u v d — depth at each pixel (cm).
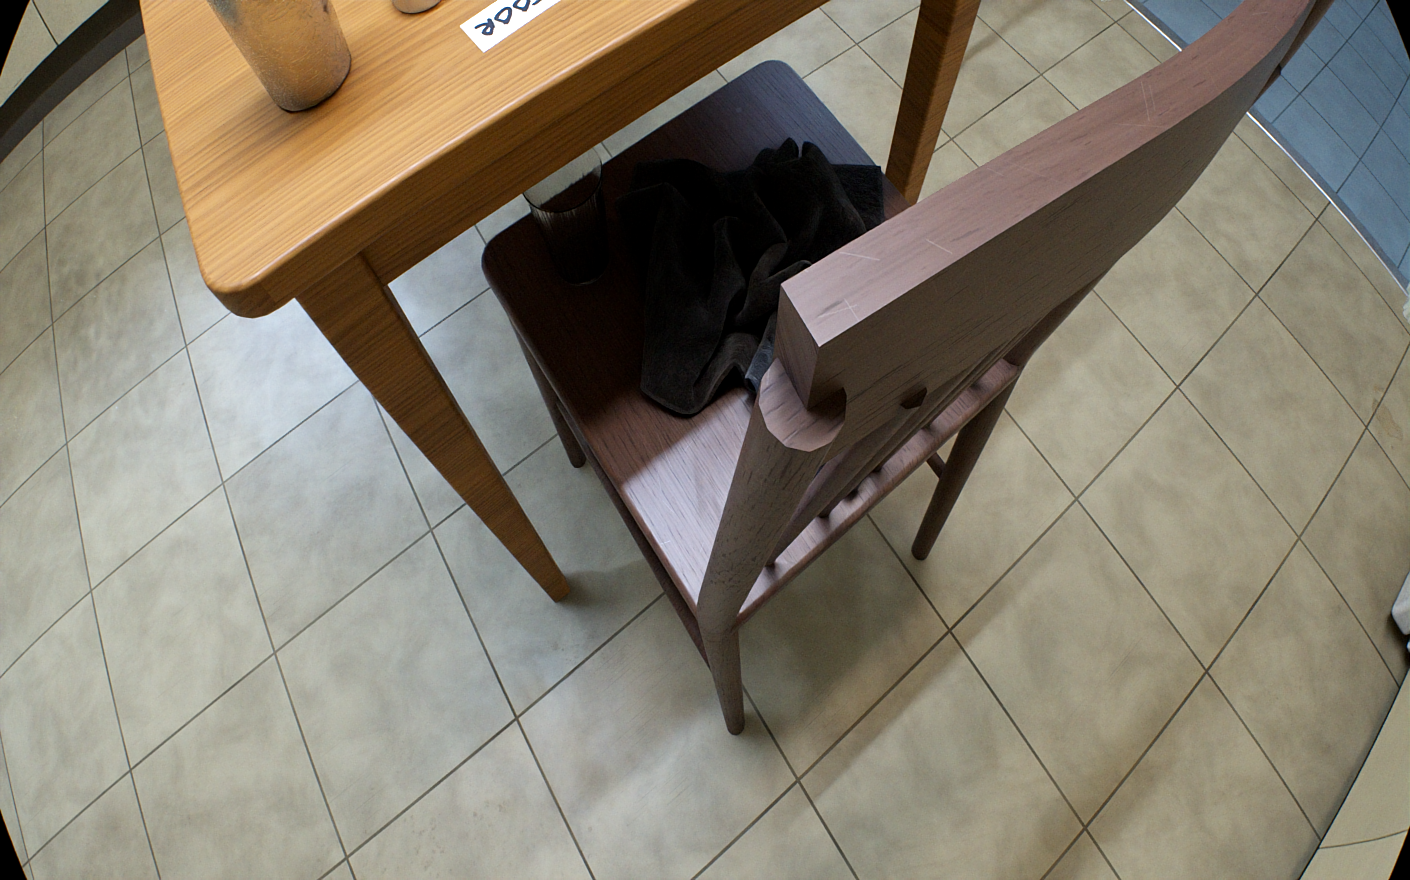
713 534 58.9
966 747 94.2
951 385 32.5
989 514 106.5
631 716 97.0
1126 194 20.7
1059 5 150.7
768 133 75.6
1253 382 113.8
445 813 92.7
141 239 133.3
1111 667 97.3
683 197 68.9
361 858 90.5
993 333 23.3
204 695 98.8
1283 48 23.9
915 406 23.3
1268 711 93.5
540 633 101.6
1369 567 100.5
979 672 97.9
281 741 96.3
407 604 103.7
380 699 98.5
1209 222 126.9
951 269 17.3
